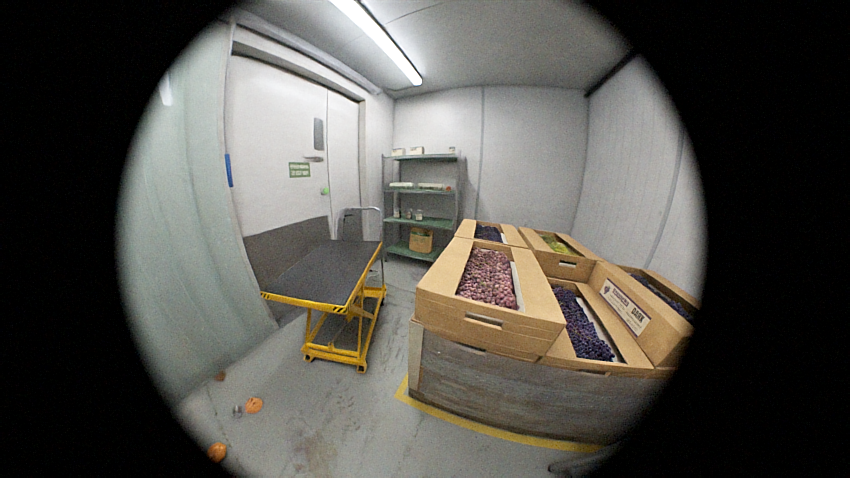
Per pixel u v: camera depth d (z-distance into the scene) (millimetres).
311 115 1079
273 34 478
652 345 191
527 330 317
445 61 1063
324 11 490
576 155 1201
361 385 740
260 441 345
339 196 1589
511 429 459
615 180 772
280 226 1082
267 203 957
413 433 516
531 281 435
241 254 736
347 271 792
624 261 661
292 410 533
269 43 516
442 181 1975
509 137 1472
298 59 723
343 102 1316
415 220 1993
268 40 501
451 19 608
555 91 1071
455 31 709
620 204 730
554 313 301
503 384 386
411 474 349
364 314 904
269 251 1022
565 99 1055
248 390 546
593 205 1068
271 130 843
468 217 1972
